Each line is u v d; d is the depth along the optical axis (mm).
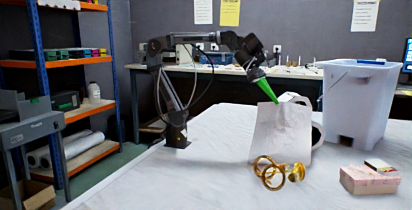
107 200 736
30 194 1703
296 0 2734
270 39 2901
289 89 2973
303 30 2784
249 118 1500
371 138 1073
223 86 3186
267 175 886
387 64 1214
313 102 2933
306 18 2749
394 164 981
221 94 3218
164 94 1043
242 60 982
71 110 2228
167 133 1096
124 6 3189
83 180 2176
